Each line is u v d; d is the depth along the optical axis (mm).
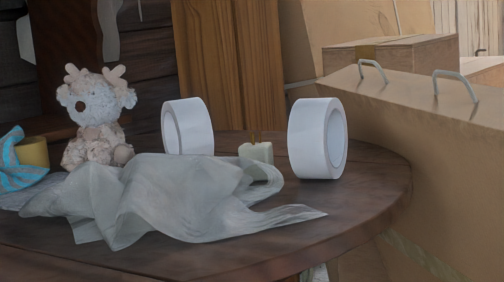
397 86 1115
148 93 2130
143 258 739
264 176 996
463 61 2250
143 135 1471
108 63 2006
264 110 1620
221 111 1560
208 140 1063
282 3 2063
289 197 912
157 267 709
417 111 976
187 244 769
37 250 798
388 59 1613
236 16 1534
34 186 1082
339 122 1006
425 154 1015
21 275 726
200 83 1580
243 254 723
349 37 2197
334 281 2160
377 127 1152
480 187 896
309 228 785
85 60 1596
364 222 791
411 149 1056
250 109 1581
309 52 2043
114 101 1144
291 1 2043
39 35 1675
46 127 1512
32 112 1823
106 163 1127
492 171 847
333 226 784
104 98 1134
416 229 1190
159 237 802
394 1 2429
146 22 2113
